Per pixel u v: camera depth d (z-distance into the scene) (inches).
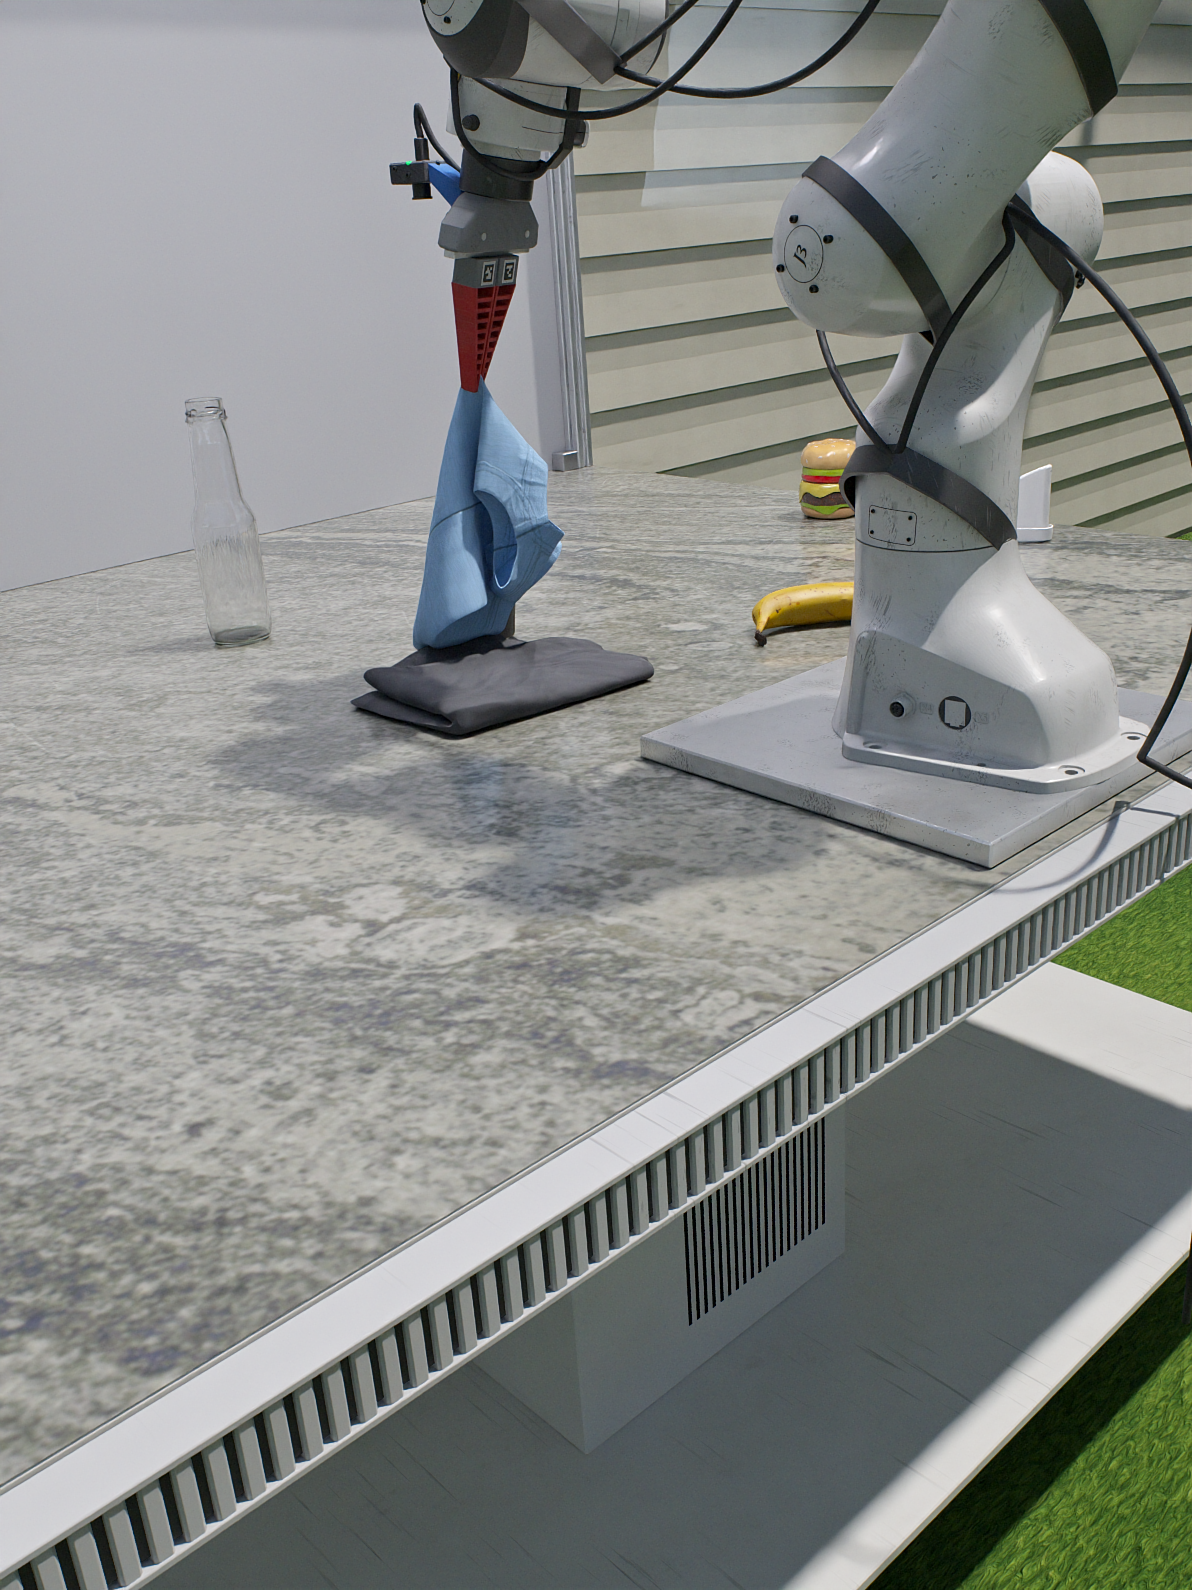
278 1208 24.64
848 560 63.41
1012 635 37.96
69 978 32.61
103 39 64.83
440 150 46.47
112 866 38.13
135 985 32.12
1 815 41.92
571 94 44.42
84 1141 26.79
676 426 125.24
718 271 124.20
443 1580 43.45
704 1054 28.19
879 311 34.69
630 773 41.94
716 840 37.31
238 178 70.61
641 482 83.05
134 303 68.62
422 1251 23.59
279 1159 25.91
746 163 123.02
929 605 38.55
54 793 43.28
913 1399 48.72
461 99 43.35
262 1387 21.08
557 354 86.61
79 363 67.54
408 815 40.07
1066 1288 53.07
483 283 46.01
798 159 127.15
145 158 67.34
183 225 69.32
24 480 67.12
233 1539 45.25
